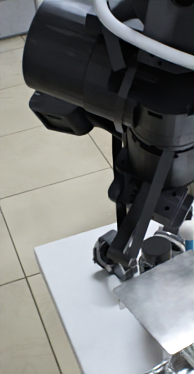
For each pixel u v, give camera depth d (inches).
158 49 12.19
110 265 33.44
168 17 12.06
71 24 13.96
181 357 27.93
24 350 68.16
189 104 13.67
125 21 13.34
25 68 14.55
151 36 12.44
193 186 72.98
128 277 32.28
